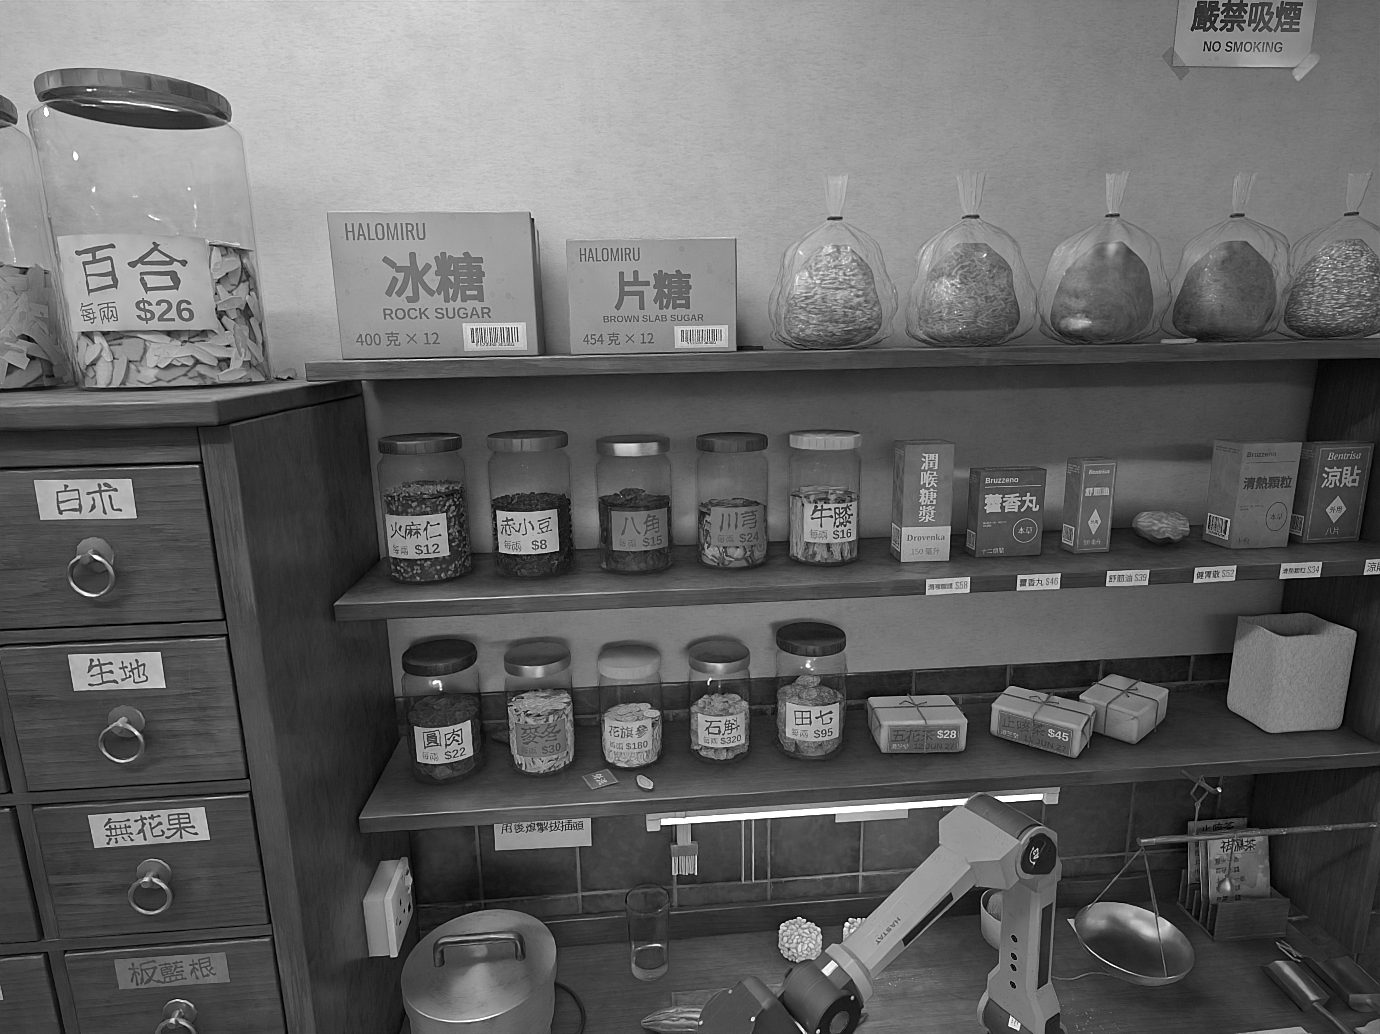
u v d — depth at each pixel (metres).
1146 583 1.041
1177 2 1.102
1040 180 1.137
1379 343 0.999
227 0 1.005
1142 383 1.214
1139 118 1.131
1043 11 1.090
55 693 0.766
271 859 0.824
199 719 0.784
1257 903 1.291
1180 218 1.166
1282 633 1.249
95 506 0.733
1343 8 1.123
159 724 0.782
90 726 0.776
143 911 0.807
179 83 0.799
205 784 0.802
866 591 1.011
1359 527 1.148
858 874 1.356
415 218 0.898
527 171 1.076
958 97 1.104
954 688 1.295
